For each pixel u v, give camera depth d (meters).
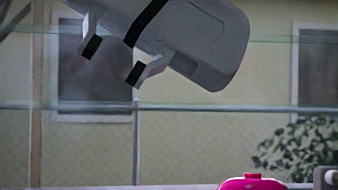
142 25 0.725
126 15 0.727
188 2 0.761
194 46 0.734
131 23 0.730
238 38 0.751
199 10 0.761
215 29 0.756
